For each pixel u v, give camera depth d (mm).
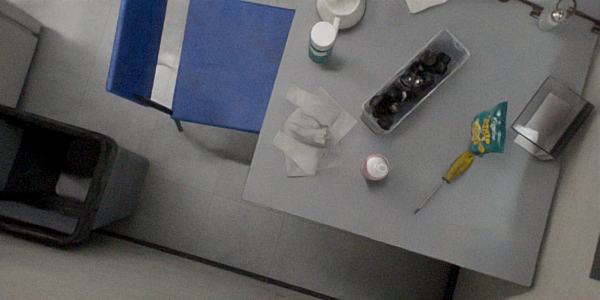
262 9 1802
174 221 2207
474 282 1917
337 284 2192
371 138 1492
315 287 2191
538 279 1481
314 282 2193
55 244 1733
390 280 2195
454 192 1483
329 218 1476
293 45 1509
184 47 1791
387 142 1491
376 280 2194
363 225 1475
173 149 2228
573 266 1335
